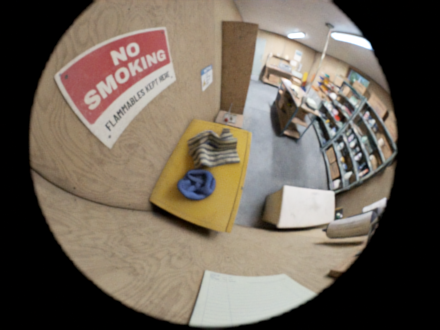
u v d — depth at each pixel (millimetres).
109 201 193
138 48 170
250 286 53
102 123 163
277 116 2450
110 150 205
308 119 2469
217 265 145
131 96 233
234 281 76
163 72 321
